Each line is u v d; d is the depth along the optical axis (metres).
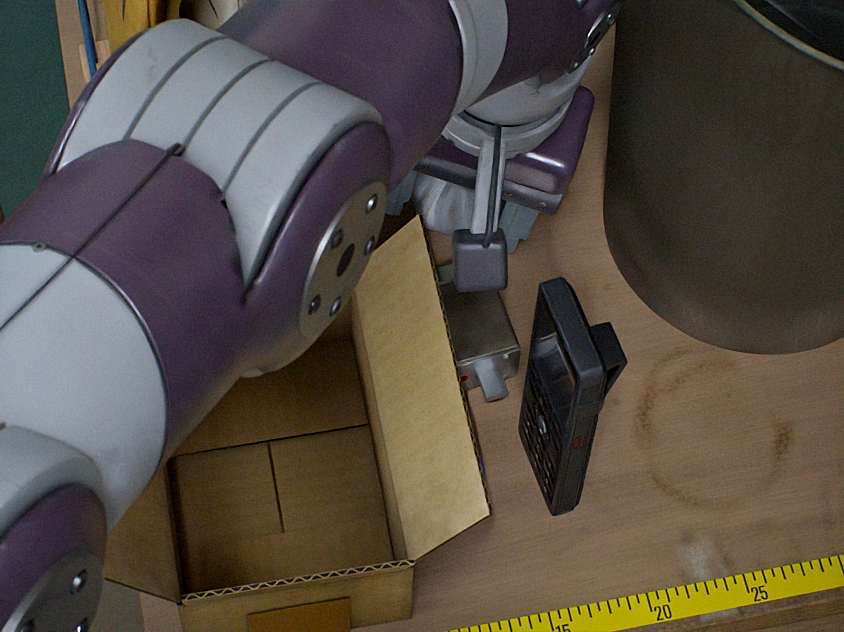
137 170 0.534
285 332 0.563
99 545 0.486
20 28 1.518
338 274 0.579
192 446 0.971
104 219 0.520
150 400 0.507
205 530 0.951
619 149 0.958
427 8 0.622
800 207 0.846
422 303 0.904
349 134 0.557
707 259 0.933
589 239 1.046
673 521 0.964
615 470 0.978
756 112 0.800
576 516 0.964
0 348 0.483
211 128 0.547
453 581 0.945
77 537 0.468
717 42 0.787
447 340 0.886
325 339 1.002
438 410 0.881
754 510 0.969
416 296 0.909
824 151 0.796
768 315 0.960
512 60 0.708
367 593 0.893
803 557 0.957
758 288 0.933
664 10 0.819
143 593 0.937
